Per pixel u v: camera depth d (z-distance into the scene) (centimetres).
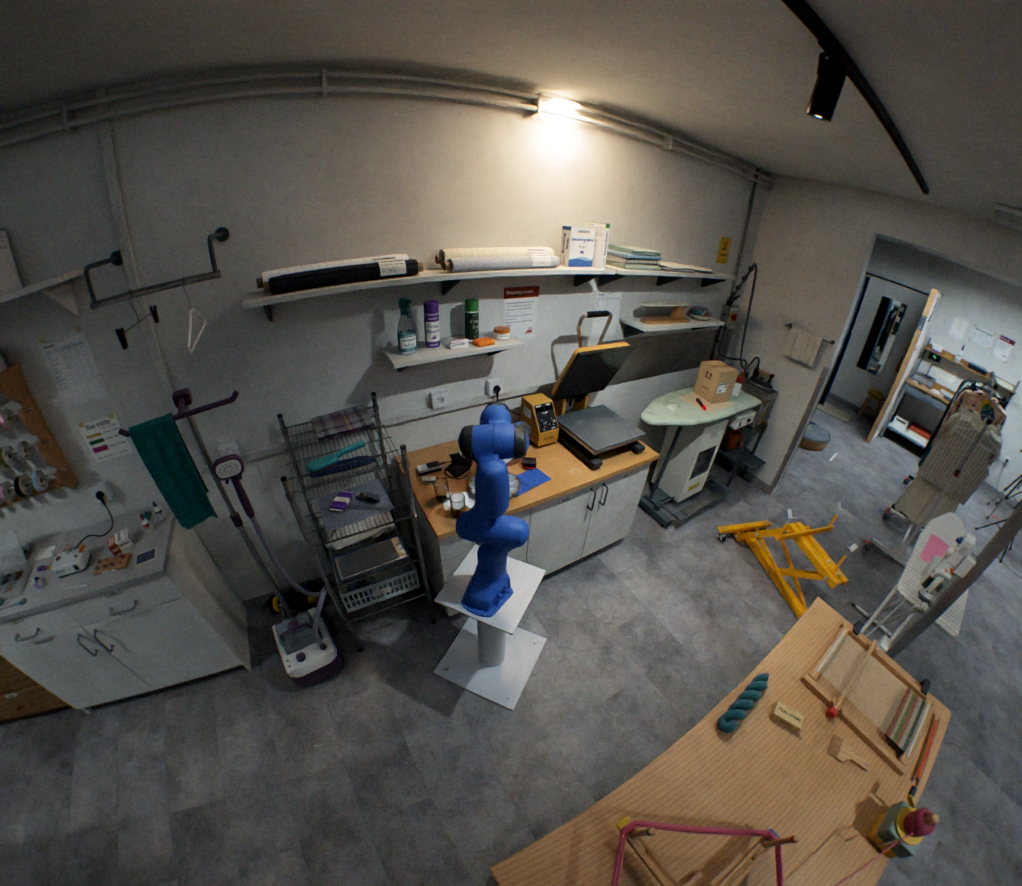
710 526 279.2
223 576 179.6
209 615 144.2
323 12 60.4
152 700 139.4
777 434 295.4
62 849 66.4
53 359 92.0
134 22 39.1
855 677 91.4
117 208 82.8
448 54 97.0
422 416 196.1
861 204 182.1
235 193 105.2
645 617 213.9
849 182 175.1
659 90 117.0
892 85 56.7
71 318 90.8
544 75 116.3
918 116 64.9
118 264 93.1
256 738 139.3
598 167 169.8
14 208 61.0
